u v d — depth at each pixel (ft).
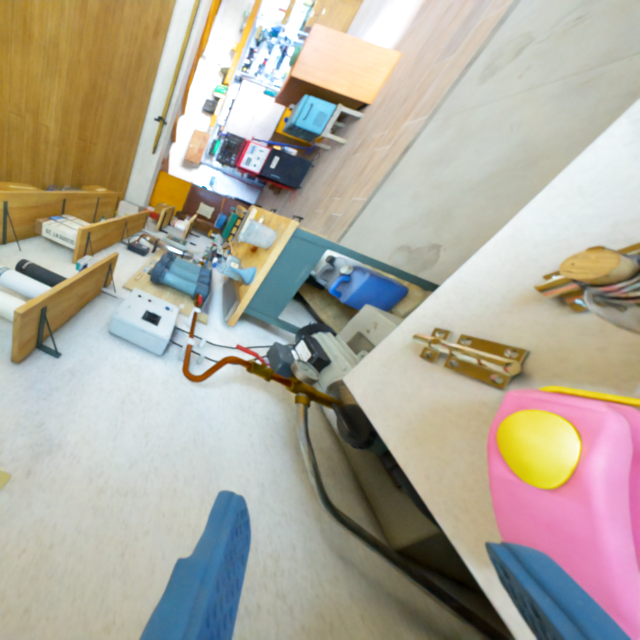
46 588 1.081
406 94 6.076
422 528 1.636
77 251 3.773
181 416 2.109
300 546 1.572
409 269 3.916
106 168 8.115
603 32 2.802
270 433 2.294
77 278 2.424
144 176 10.280
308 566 1.493
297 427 1.784
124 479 1.550
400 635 1.365
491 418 0.561
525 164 2.991
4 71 3.714
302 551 1.551
